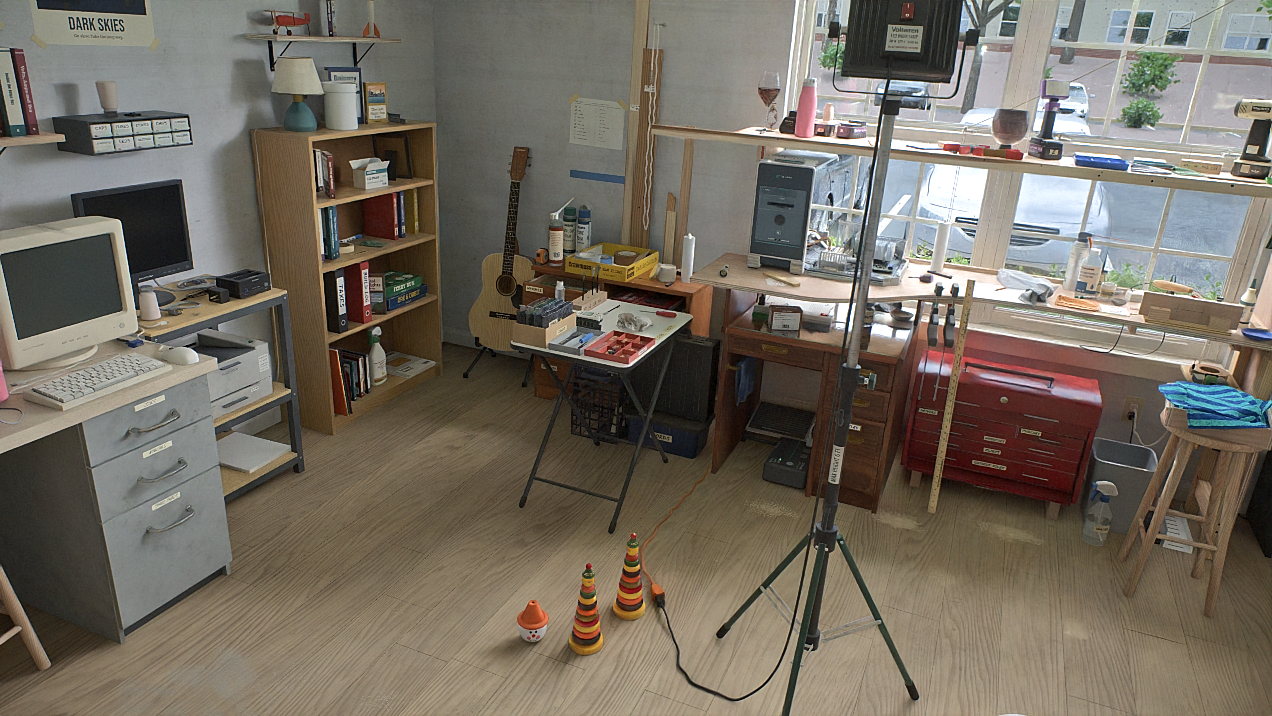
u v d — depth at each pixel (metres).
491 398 4.097
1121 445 3.335
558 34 3.973
